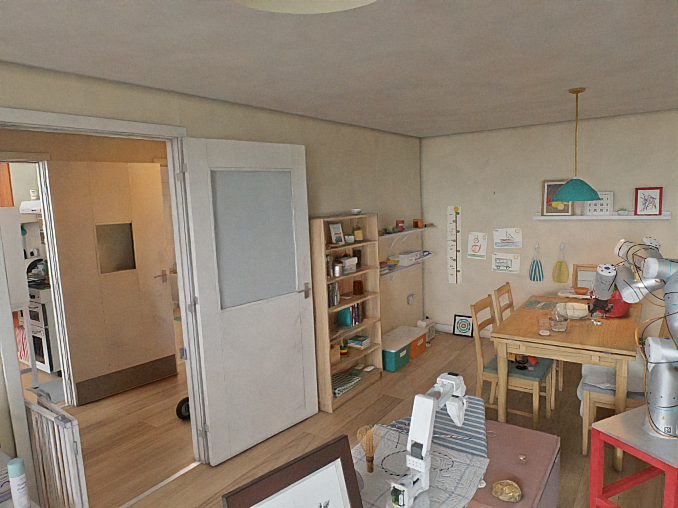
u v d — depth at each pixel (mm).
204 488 2651
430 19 1685
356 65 2246
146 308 4188
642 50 2172
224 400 2889
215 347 2820
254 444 3083
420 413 1142
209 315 2777
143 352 4189
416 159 5262
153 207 4186
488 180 4928
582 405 3008
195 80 2390
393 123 4154
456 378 1238
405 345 4382
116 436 3290
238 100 2918
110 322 3959
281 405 3243
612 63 2388
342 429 3265
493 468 2068
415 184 5263
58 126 2122
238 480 2715
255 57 2049
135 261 4089
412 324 5332
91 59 1966
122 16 1533
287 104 3111
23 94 1998
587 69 2494
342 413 3507
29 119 2009
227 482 2700
